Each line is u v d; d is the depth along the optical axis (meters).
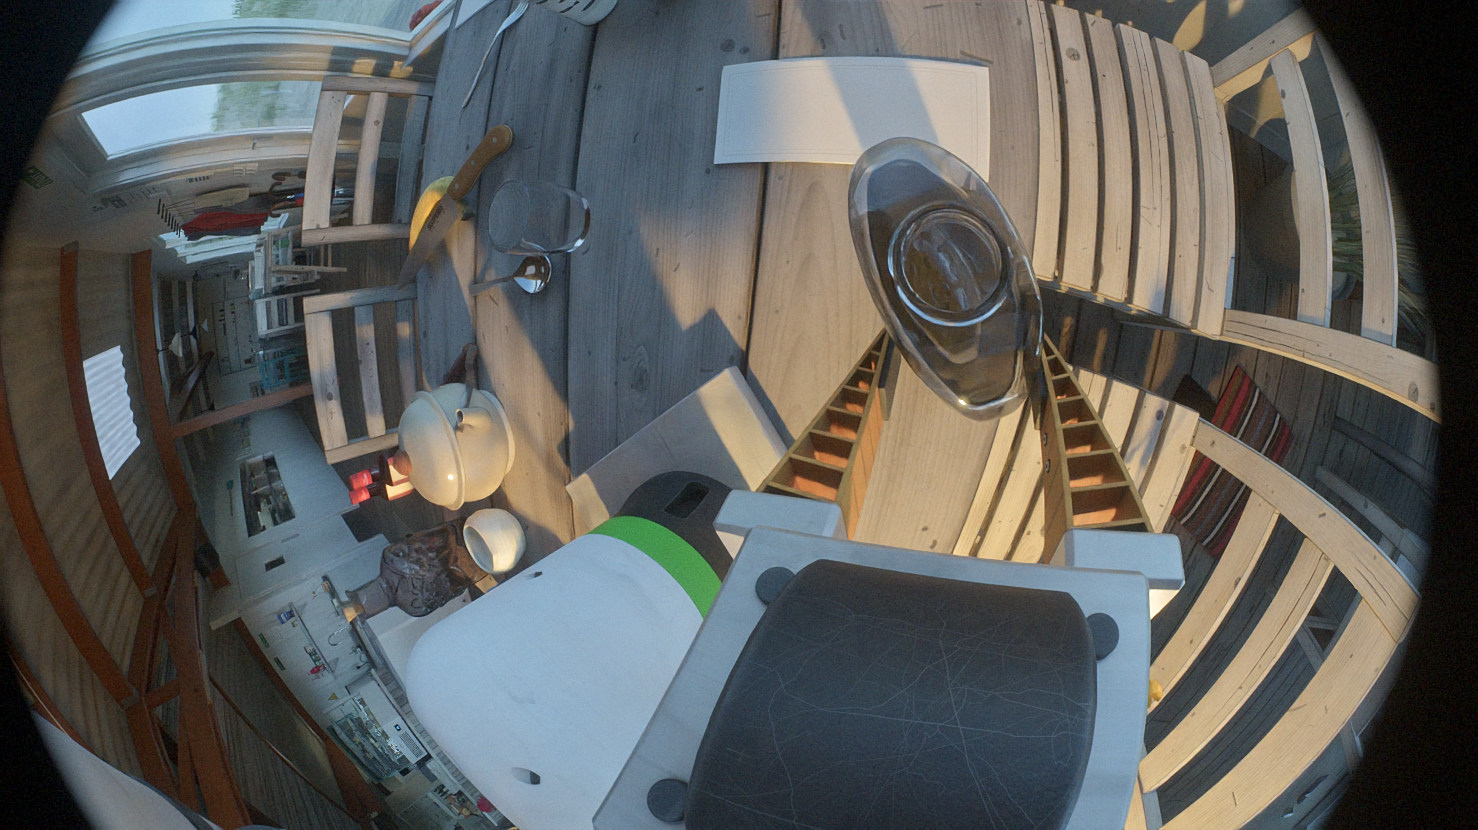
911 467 0.266
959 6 0.148
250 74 0.371
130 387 1.180
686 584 0.248
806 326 0.278
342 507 4.243
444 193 0.413
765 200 0.265
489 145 0.357
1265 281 0.329
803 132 0.234
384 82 0.566
